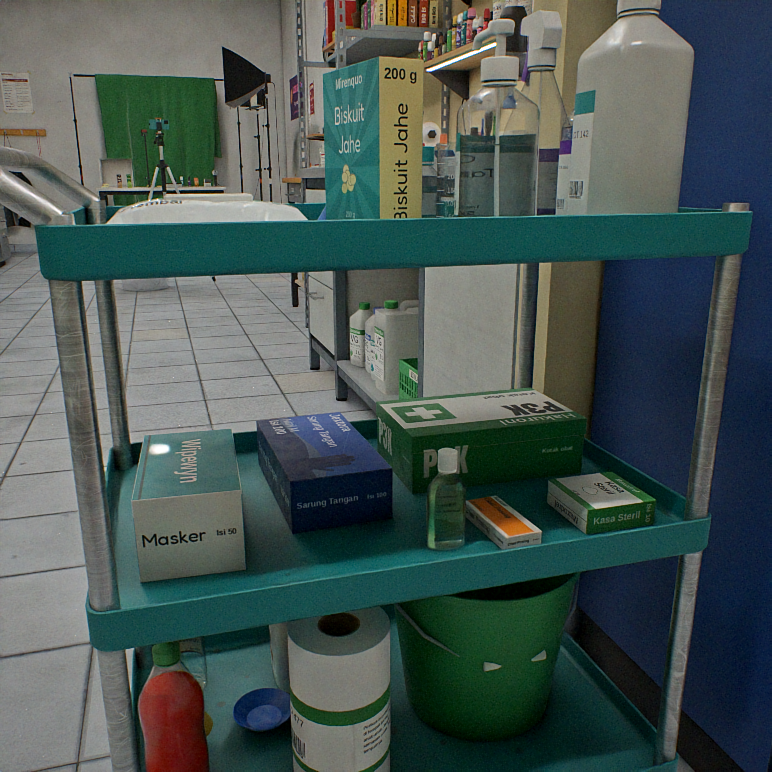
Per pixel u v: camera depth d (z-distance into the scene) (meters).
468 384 1.547
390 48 3.442
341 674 0.735
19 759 1.065
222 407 2.707
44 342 3.812
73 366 0.543
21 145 8.288
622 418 1.122
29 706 1.172
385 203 0.705
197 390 2.928
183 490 0.693
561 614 0.882
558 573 0.721
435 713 0.921
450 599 0.833
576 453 0.939
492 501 0.824
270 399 2.803
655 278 1.019
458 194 0.683
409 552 0.749
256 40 8.683
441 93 3.166
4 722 1.137
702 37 0.896
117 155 8.315
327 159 0.793
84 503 0.574
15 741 1.099
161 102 8.313
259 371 3.214
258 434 0.957
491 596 1.071
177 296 5.299
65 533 1.746
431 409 0.966
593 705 0.977
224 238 0.545
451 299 1.598
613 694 0.975
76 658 1.289
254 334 3.983
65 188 0.858
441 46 2.761
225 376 3.135
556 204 0.841
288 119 8.801
